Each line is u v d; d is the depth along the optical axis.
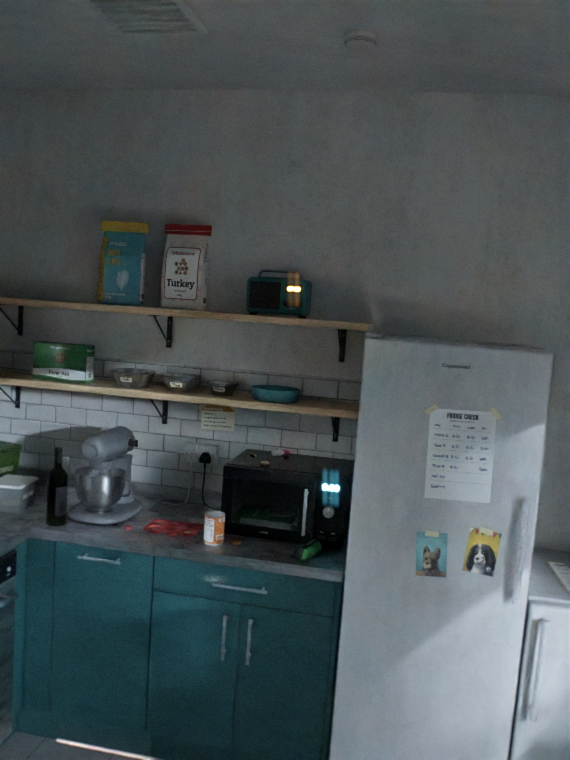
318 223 3.005
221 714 2.654
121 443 2.890
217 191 3.077
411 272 2.947
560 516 2.914
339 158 2.964
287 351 3.078
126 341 3.218
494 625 2.357
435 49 2.411
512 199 2.845
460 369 2.308
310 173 2.993
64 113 3.183
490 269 2.885
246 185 3.050
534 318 2.868
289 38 2.410
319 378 3.055
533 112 2.801
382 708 2.457
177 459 3.214
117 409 3.250
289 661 2.583
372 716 2.467
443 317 2.938
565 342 2.853
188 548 2.599
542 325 2.864
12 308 3.315
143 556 2.660
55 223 3.237
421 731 2.437
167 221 3.133
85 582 2.717
